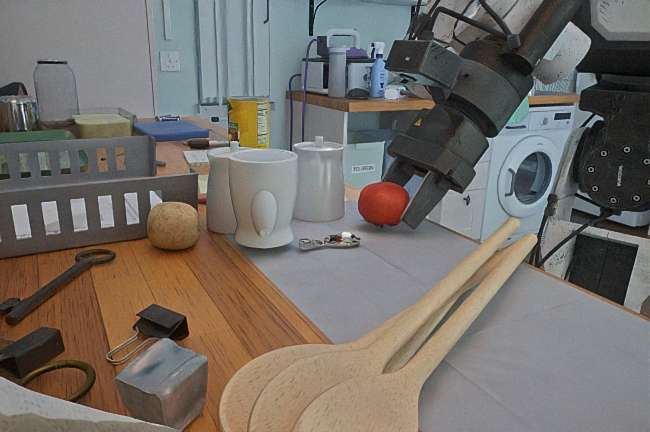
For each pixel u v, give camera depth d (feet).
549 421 0.901
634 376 1.033
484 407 0.932
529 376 1.025
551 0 1.652
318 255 1.599
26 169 2.579
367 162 7.786
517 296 1.360
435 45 1.589
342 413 0.781
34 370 0.959
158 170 2.642
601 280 2.413
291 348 0.910
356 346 0.959
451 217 8.593
